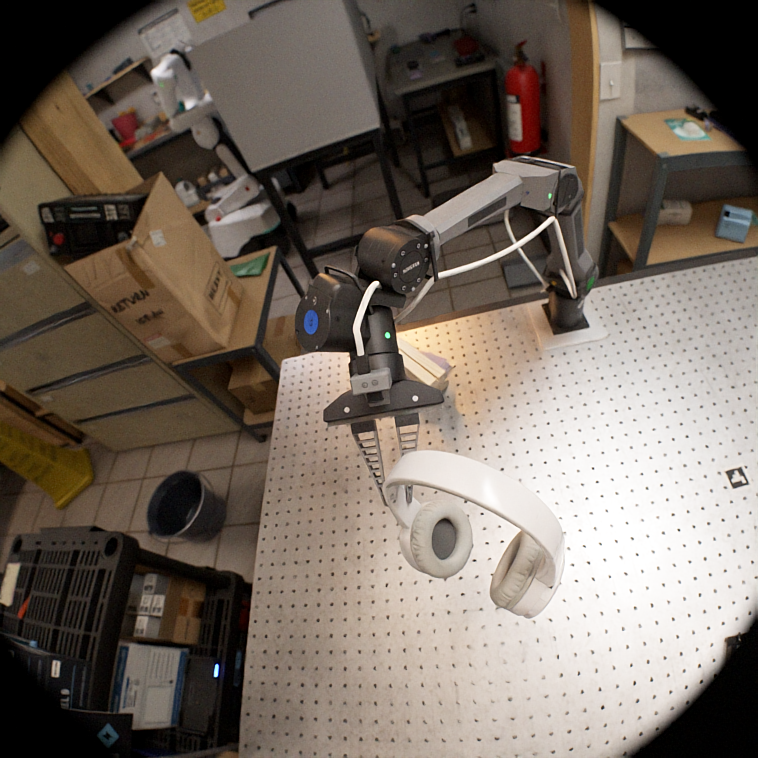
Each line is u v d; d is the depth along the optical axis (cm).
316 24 142.8
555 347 80.0
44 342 145.1
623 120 107.5
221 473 193.7
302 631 64.8
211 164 372.4
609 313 81.1
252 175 258.6
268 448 193.4
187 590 105.6
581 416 70.9
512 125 160.4
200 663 99.7
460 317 93.8
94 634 68.0
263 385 166.8
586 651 51.1
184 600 103.6
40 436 230.7
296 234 229.2
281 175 326.5
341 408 41.5
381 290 39.4
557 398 74.4
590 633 52.2
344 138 184.0
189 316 126.0
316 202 322.9
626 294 82.4
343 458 81.6
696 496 57.1
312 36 146.6
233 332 144.6
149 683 88.1
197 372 178.5
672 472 60.3
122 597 74.9
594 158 122.1
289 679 60.8
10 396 201.2
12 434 188.4
